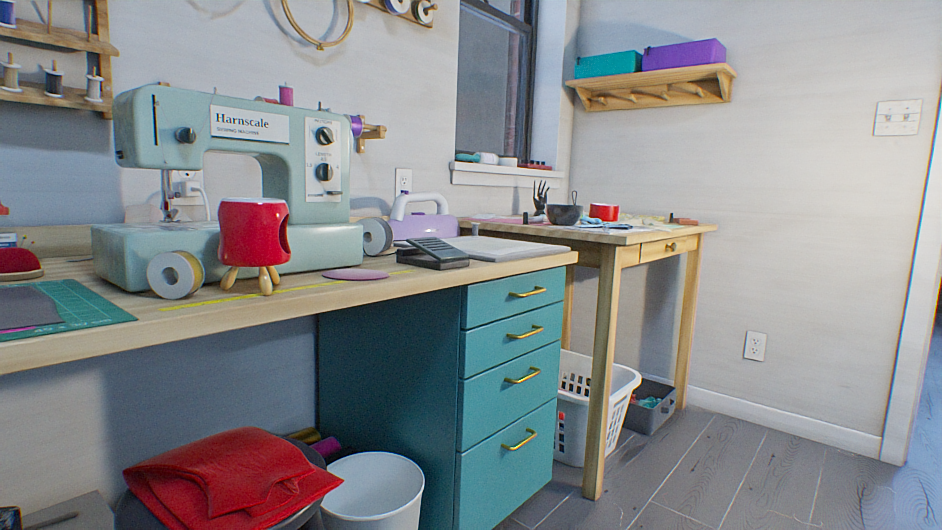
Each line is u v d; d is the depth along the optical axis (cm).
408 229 137.0
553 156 234.3
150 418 110.9
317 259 87.3
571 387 204.2
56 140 92.3
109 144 98.8
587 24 231.0
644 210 221.4
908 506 147.6
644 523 136.0
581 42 233.7
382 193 154.6
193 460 76.3
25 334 47.9
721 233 201.6
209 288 72.1
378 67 147.4
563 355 196.9
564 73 229.1
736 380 202.8
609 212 183.5
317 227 86.6
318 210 90.2
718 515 140.5
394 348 118.1
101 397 103.1
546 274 125.4
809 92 178.4
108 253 69.6
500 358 113.9
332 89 136.3
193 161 72.8
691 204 208.2
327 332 136.2
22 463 94.2
